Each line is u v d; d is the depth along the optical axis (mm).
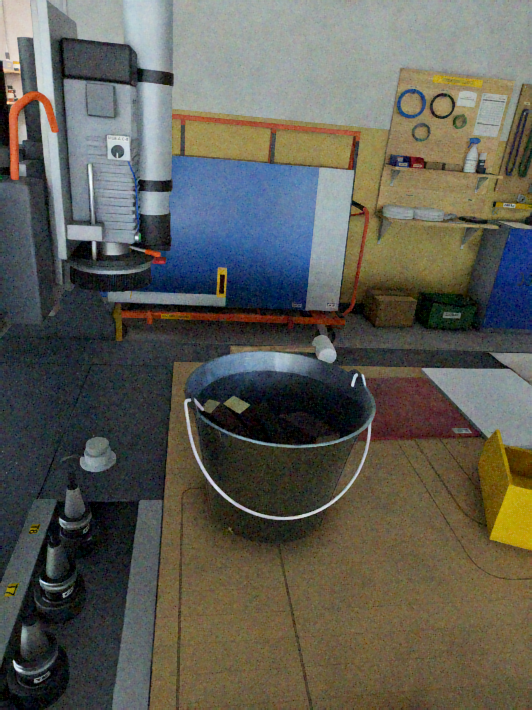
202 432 808
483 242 4366
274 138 3375
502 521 894
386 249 4335
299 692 642
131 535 1060
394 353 1682
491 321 4341
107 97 931
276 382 1014
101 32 3417
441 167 3936
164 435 1145
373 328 4252
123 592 935
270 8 3479
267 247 3590
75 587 739
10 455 1034
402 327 4334
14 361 1400
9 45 6711
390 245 4324
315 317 3676
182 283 3588
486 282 4307
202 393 914
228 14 3463
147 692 639
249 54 3582
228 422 850
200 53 3542
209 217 3471
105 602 913
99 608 901
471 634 738
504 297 4256
